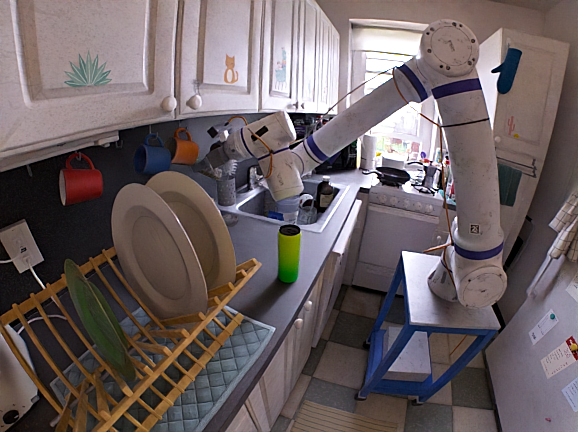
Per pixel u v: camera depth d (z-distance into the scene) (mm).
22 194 316
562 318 493
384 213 1449
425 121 1743
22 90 152
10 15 105
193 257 271
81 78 225
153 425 222
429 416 777
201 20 407
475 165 390
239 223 925
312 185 1443
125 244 355
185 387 301
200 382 326
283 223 929
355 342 1344
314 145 712
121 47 266
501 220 1110
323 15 1104
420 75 473
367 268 1621
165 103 382
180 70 414
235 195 1091
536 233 1035
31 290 346
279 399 719
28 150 184
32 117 175
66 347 207
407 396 922
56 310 383
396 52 1555
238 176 1281
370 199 1465
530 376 540
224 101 588
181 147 594
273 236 844
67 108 221
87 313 254
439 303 664
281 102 900
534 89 727
